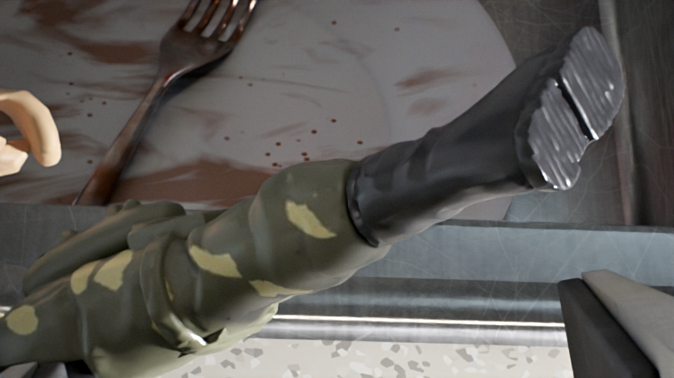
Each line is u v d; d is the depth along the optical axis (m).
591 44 0.129
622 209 0.666
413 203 0.125
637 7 0.695
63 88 0.667
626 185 0.672
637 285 0.128
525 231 0.428
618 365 0.111
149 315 0.138
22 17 0.687
